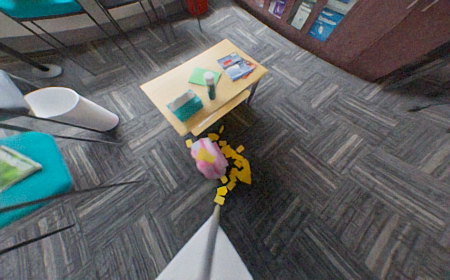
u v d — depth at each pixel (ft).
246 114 4.094
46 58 4.735
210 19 6.050
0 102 2.370
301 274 2.669
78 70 4.623
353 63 4.419
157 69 4.807
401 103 4.258
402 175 3.440
